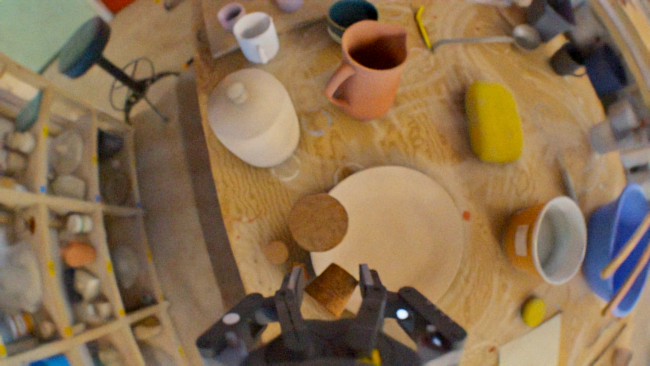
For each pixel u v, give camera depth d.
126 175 1.402
